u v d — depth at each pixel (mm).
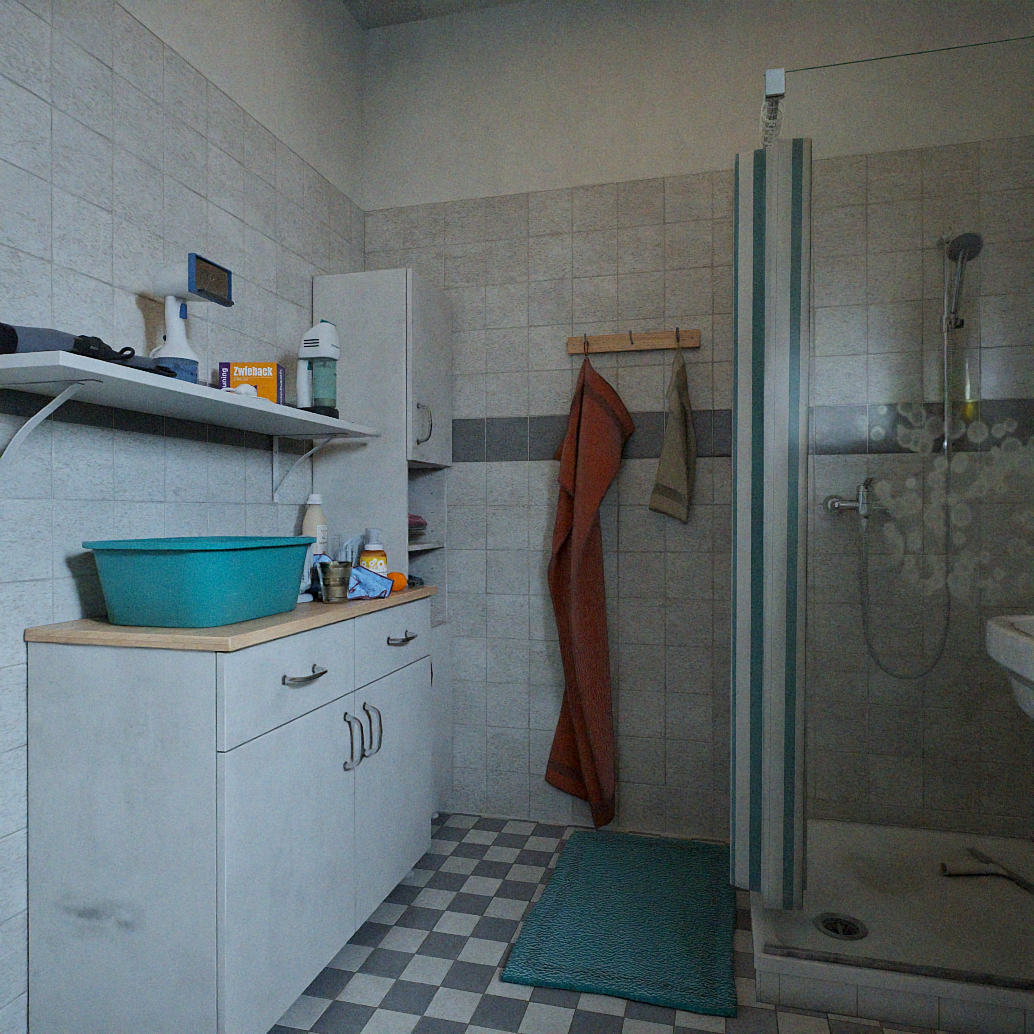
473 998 1608
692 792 2411
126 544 1354
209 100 1886
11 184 1361
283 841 1448
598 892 2040
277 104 2185
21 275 1380
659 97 2441
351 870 1712
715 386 2391
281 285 2193
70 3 1484
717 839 2388
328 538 2333
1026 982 1475
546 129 2536
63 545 1467
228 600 1397
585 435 2345
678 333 2357
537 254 2538
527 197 2548
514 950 1761
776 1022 1532
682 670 2419
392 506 2278
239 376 1848
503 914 1945
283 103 2215
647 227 2445
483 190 2593
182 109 1792
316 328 1976
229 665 1290
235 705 1306
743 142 2374
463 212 2605
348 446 2315
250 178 2049
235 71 1997
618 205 2468
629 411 2460
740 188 1732
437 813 2583
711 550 2395
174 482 1764
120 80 1607
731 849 1756
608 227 2477
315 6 2390
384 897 1878
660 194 2434
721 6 2391
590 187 2492
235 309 1986
